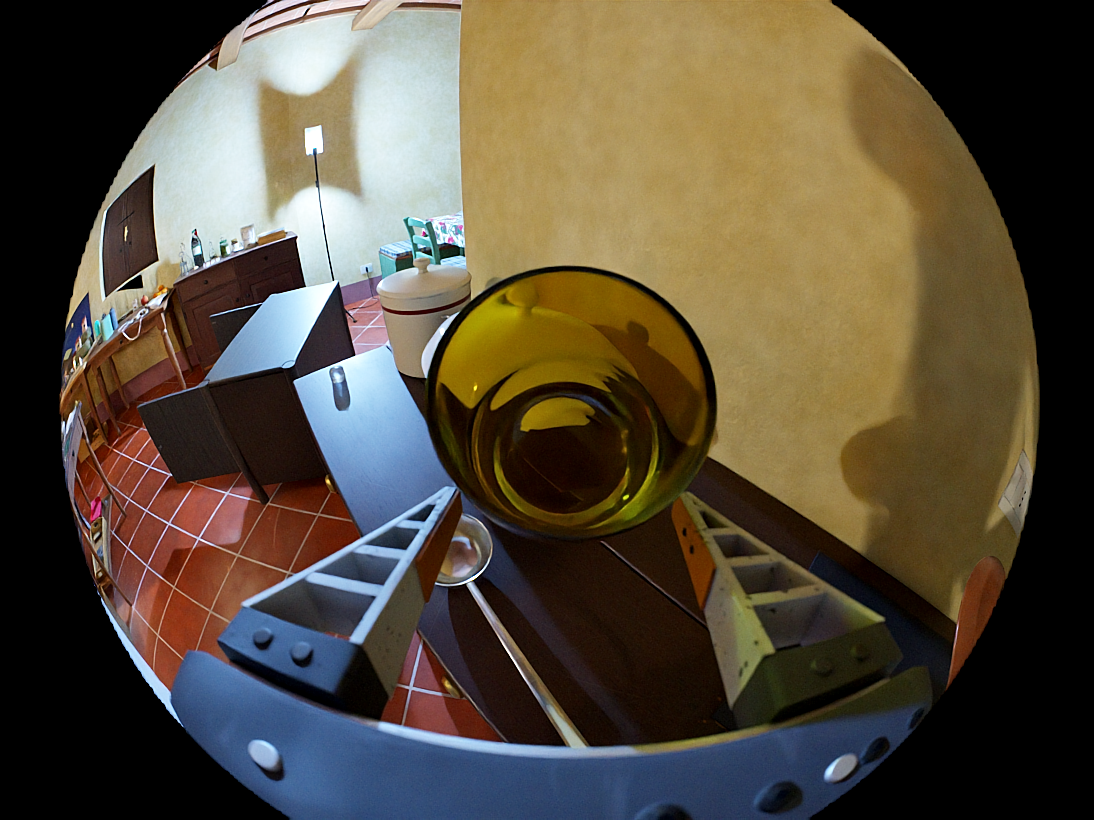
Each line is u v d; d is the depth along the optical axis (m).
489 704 0.275
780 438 0.441
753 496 0.474
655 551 0.412
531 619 0.347
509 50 0.488
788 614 0.067
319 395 0.644
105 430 1.660
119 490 1.308
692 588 0.371
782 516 0.443
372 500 0.460
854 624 0.057
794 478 0.442
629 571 0.392
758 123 0.304
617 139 0.444
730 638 0.067
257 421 1.266
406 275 0.646
